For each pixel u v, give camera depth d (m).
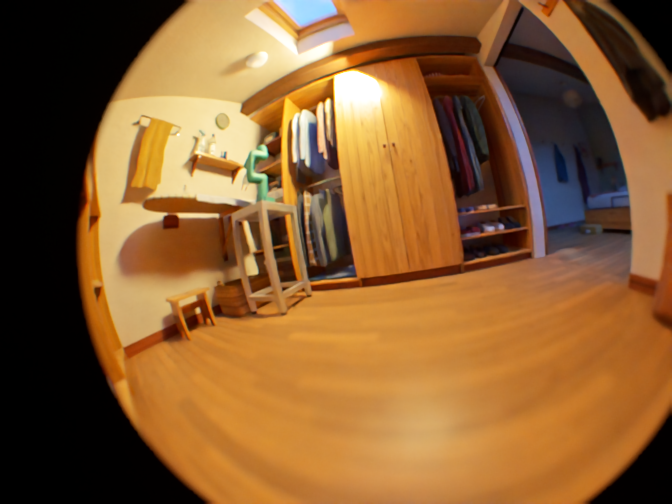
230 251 1.247
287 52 0.786
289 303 1.212
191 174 0.775
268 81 1.084
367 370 0.479
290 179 1.519
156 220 0.479
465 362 0.443
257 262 1.597
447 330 0.642
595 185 2.341
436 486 0.107
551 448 0.094
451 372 0.416
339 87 1.264
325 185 1.968
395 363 0.503
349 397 0.365
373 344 0.628
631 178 0.295
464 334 0.588
